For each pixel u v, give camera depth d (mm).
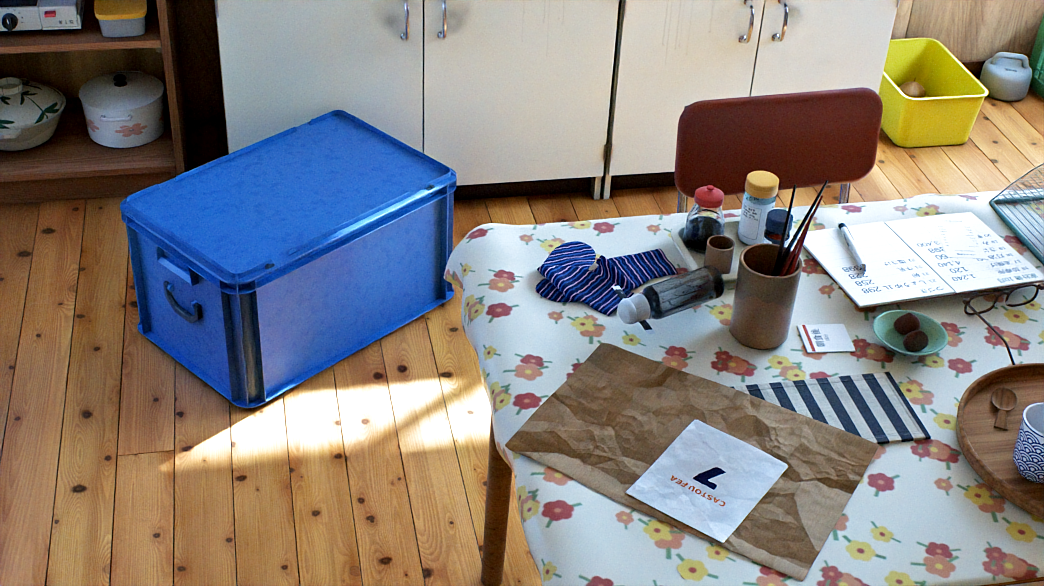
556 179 3464
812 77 3365
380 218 2811
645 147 3389
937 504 1622
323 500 2568
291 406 2780
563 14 3136
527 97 3243
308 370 2850
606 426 1704
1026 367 1810
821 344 1858
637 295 1832
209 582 2393
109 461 2627
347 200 2823
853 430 1716
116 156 3366
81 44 3121
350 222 2744
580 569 1502
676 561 1528
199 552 2449
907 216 2125
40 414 2726
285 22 3016
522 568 2453
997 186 3619
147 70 3594
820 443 1691
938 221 2109
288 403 2787
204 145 3606
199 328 2767
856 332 1889
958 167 3691
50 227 3263
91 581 2383
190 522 2507
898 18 3958
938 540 1573
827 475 1651
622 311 1828
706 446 1675
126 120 3314
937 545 1567
